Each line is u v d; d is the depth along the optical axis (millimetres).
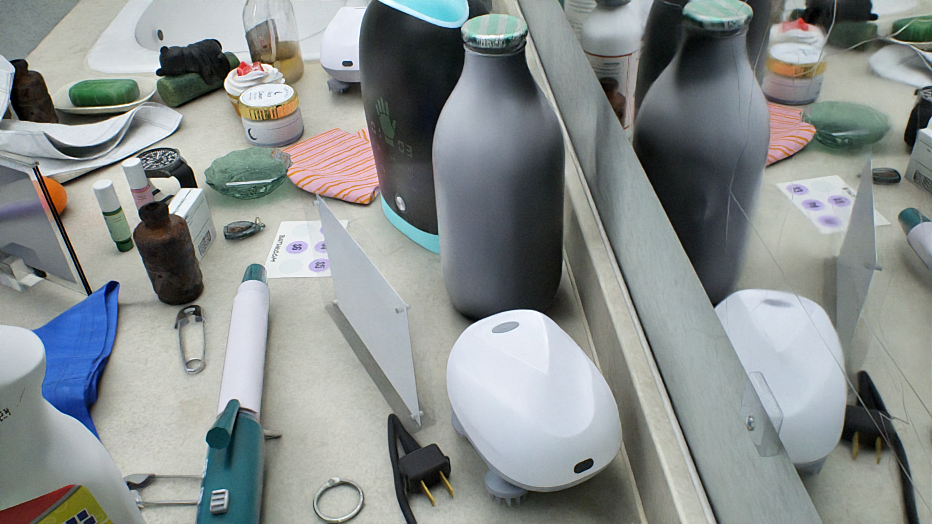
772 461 312
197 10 1360
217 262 684
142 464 511
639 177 477
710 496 394
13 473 304
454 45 568
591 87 594
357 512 471
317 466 502
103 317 615
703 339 383
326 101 932
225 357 537
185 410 547
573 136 687
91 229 735
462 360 462
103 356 582
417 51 574
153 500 488
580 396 434
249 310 567
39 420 315
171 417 542
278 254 688
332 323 612
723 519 377
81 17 1210
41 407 317
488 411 435
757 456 327
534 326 468
